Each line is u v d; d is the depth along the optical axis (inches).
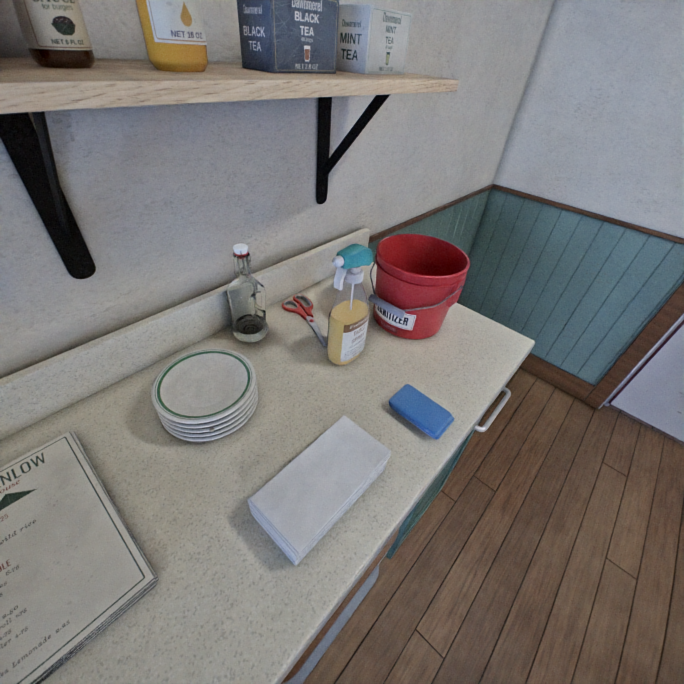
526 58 53.83
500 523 55.20
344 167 36.01
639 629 45.86
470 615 45.85
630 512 58.00
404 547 51.61
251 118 26.06
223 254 30.26
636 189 55.08
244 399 22.98
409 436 24.83
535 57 55.95
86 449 22.32
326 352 30.85
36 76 11.00
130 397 25.67
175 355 29.27
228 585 17.37
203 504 20.27
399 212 48.34
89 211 21.32
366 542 19.34
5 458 21.48
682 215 52.86
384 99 26.24
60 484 19.77
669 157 51.01
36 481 19.80
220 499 20.56
